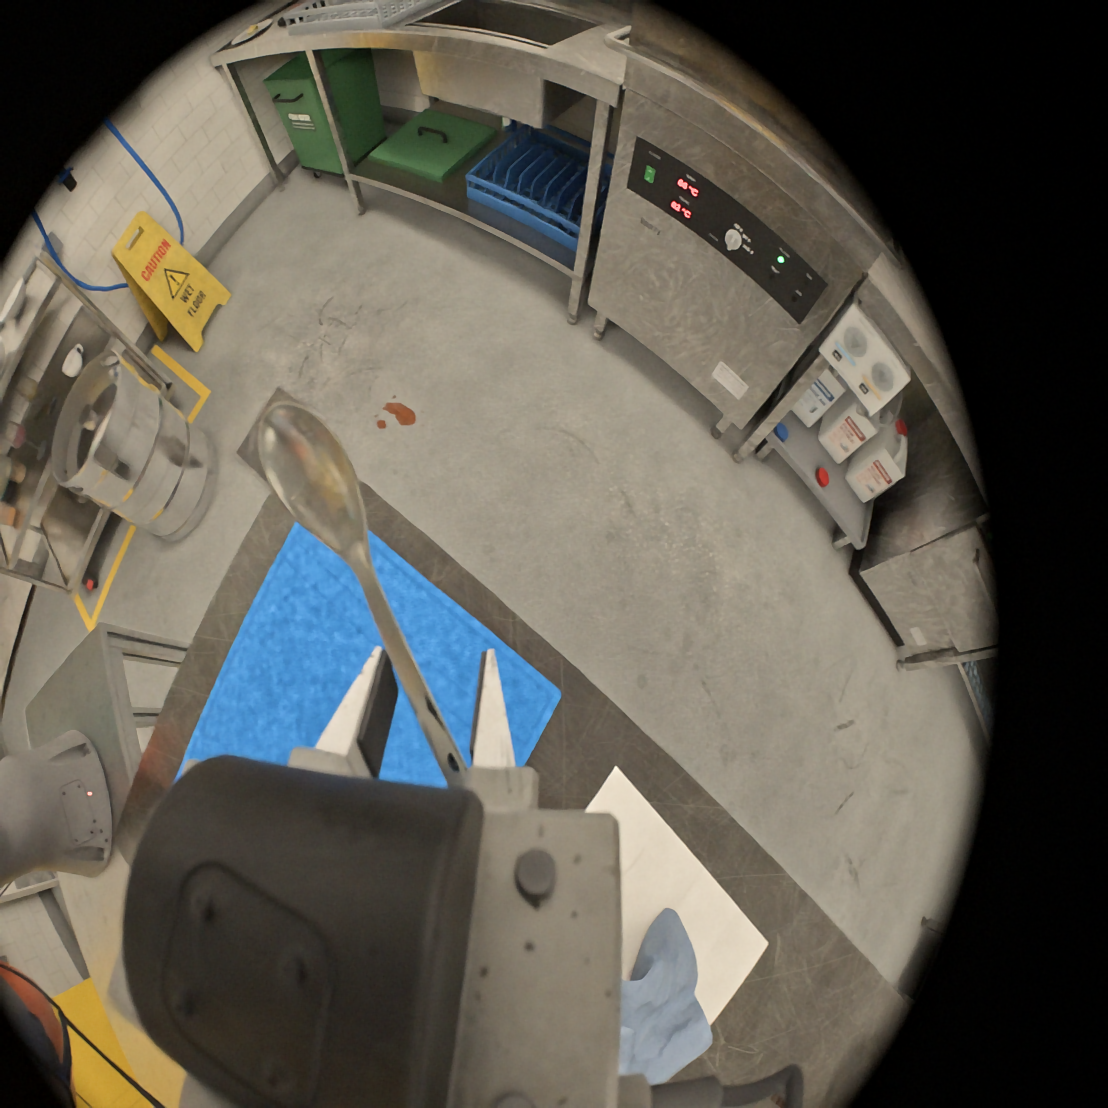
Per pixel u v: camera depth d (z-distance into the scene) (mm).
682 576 1302
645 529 1330
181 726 467
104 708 613
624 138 677
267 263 1628
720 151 538
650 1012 330
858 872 1097
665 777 408
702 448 1336
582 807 415
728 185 593
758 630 1255
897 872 1055
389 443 1446
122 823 464
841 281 531
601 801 413
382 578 454
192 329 1532
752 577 1274
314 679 451
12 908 1112
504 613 442
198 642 475
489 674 111
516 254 1491
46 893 1389
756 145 457
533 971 50
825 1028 335
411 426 1445
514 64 645
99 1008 971
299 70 1145
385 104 1585
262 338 1568
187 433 1319
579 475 1369
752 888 382
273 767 60
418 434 1439
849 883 1099
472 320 1470
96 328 1093
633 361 1394
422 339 1481
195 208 1404
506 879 59
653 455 1351
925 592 850
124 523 1556
